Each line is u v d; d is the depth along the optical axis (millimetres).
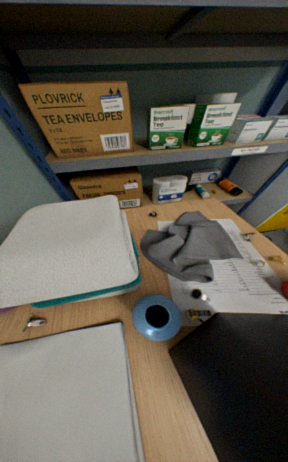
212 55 593
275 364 76
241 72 653
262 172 925
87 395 164
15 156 438
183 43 541
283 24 490
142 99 678
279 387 64
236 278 264
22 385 172
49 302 184
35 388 170
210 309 228
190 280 258
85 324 219
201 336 169
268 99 752
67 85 402
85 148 553
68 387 169
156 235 353
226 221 384
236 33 542
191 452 137
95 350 193
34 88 393
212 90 693
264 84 706
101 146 559
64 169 562
